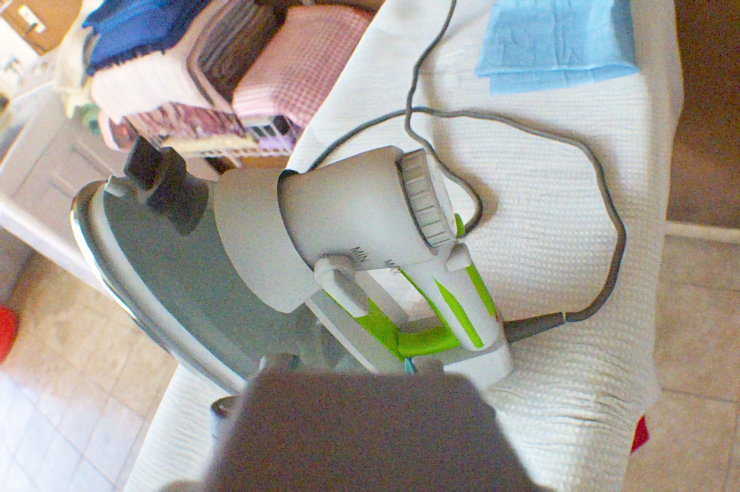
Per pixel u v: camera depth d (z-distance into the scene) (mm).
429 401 56
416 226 205
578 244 381
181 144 1227
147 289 212
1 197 1195
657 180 384
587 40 488
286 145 1049
